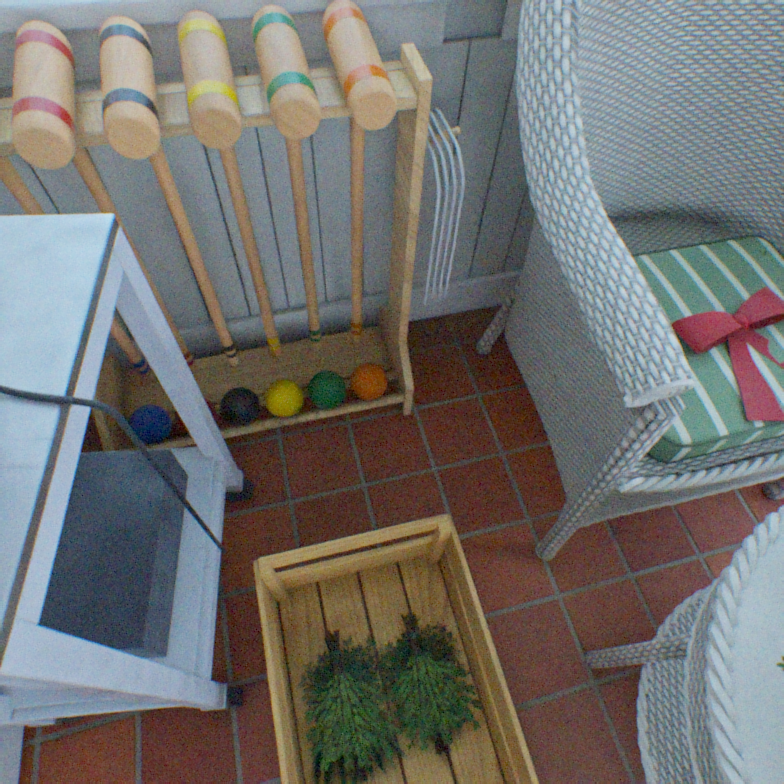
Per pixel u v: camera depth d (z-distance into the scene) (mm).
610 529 1131
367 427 1235
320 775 885
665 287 909
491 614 1035
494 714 873
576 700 962
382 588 1044
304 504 1135
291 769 778
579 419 862
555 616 1035
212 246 1061
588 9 721
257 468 1174
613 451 691
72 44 716
